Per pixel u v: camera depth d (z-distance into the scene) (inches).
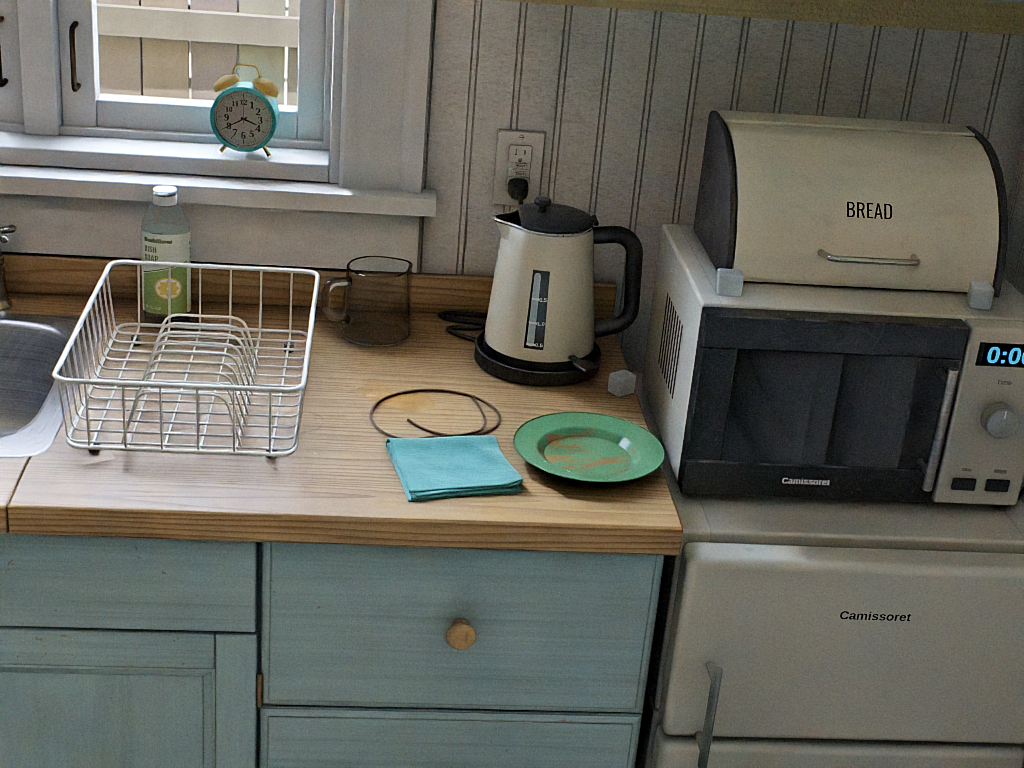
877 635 72.54
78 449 70.68
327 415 76.05
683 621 71.54
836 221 74.09
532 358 81.06
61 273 87.08
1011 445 74.48
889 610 71.97
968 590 71.80
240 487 68.58
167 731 73.41
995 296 75.40
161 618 70.34
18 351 83.84
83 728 72.99
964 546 73.74
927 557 72.03
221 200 84.64
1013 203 89.23
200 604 70.16
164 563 69.11
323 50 86.91
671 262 79.09
